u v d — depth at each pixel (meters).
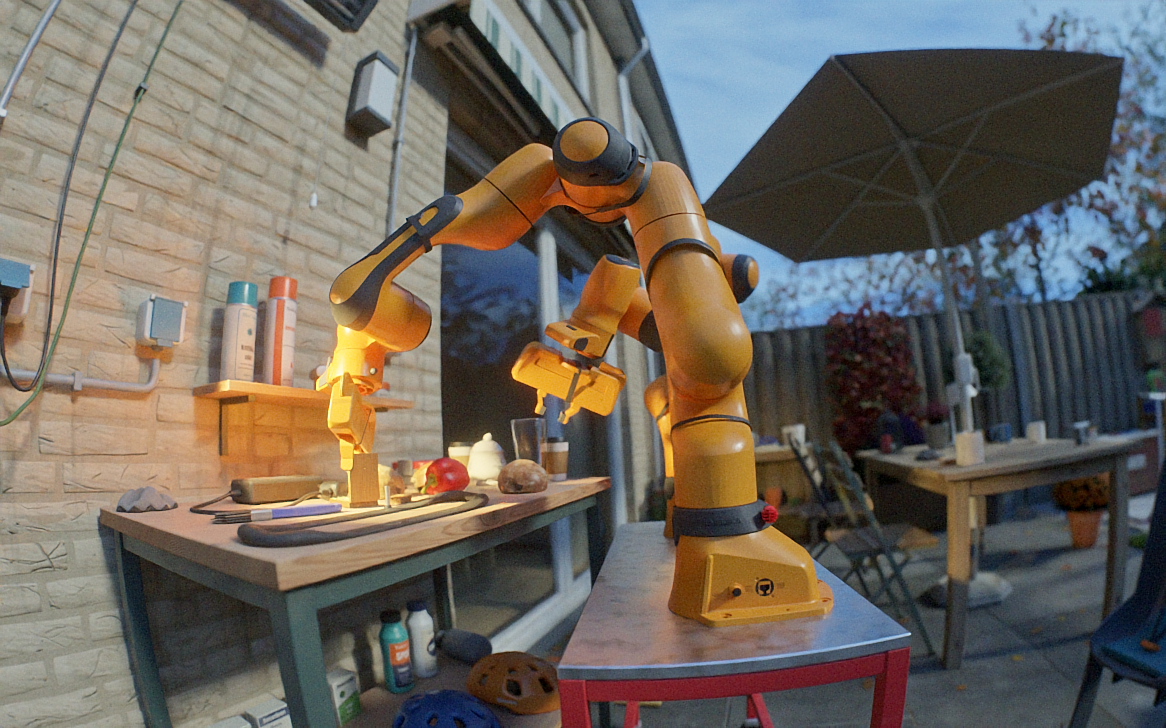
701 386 0.555
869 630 0.431
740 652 0.442
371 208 1.284
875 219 2.805
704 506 0.581
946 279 2.019
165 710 0.505
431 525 0.549
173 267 0.716
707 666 0.428
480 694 0.913
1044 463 1.192
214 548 0.377
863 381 3.720
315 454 1.032
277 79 0.933
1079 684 0.852
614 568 0.842
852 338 3.796
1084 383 3.031
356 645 1.039
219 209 0.815
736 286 1.142
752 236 2.882
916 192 2.510
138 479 0.620
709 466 0.584
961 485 1.339
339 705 0.799
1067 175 1.811
